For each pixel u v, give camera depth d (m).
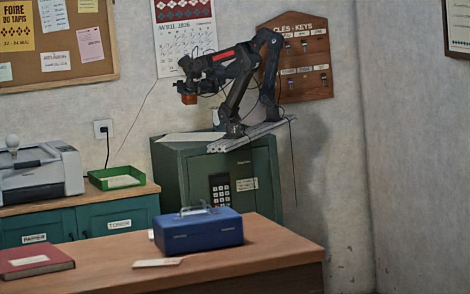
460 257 5.965
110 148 6.352
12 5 6.105
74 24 6.207
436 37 5.884
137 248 4.337
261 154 6.090
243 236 4.262
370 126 6.675
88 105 6.292
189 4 6.374
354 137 6.741
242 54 5.775
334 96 6.678
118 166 6.376
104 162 6.352
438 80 5.924
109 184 5.987
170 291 4.004
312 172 6.693
